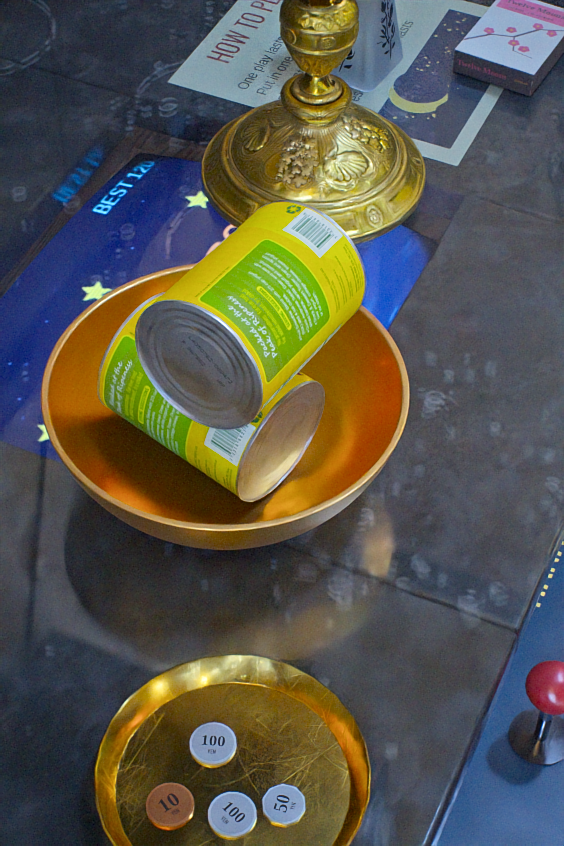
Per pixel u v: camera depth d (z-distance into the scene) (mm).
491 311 957
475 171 1052
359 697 765
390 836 714
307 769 726
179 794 714
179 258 1039
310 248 755
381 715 758
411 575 817
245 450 778
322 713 745
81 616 796
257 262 738
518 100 1109
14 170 1045
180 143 1126
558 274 982
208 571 817
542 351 934
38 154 1058
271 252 745
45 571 815
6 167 1047
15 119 1084
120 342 809
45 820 717
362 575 818
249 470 796
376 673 775
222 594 807
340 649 785
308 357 759
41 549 825
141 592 807
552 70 1135
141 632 790
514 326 948
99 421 851
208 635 789
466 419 895
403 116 1093
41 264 1038
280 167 985
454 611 802
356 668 777
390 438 798
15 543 828
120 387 813
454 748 746
